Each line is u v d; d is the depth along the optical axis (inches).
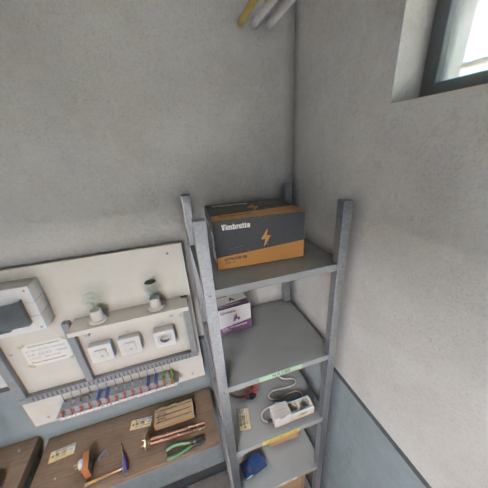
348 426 39.10
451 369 21.29
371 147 25.22
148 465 40.89
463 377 20.43
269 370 35.00
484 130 16.27
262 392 48.17
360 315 31.51
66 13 26.63
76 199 33.21
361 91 25.18
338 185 31.12
